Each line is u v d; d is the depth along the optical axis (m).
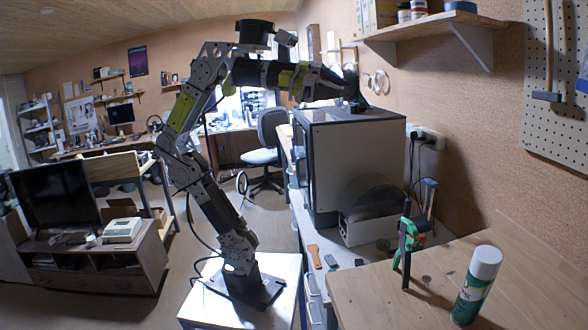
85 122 3.766
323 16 2.411
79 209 1.524
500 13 0.556
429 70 1.007
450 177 0.972
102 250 1.415
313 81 0.418
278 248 2.186
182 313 0.596
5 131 2.912
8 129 2.922
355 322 0.498
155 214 2.138
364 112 1.098
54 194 1.456
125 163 1.683
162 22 3.243
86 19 2.110
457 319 0.425
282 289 0.681
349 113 1.080
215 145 4.012
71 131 3.760
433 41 0.931
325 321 0.798
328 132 0.963
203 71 0.472
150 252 1.644
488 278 0.367
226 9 3.239
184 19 3.363
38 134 3.538
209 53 0.461
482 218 0.788
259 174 3.840
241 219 0.654
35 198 1.435
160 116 3.997
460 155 0.895
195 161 0.572
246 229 0.657
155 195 3.373
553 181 0.481
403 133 1.006
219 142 4.284
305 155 1.031
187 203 0.665
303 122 1.058
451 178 0.965
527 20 0.452
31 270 1.374
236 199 3.126
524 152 0.582
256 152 3.260
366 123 0.972
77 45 3.002
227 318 0.587
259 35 0.452
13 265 1.390
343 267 0.877
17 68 2.767
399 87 1.292
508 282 0.492
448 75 0.890
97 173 1.669
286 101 4.220
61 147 3.424
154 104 3.918
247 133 4.302
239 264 0.627
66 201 1.489
